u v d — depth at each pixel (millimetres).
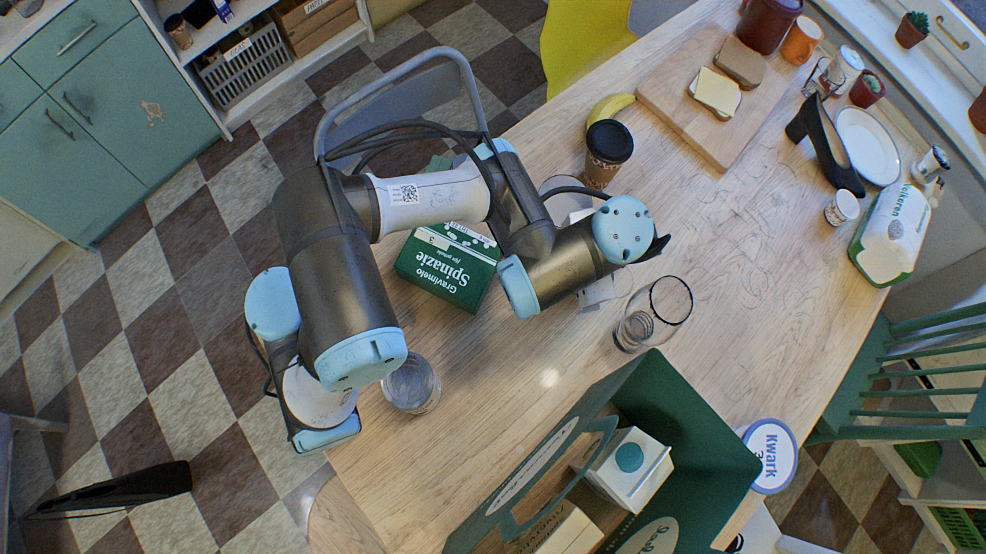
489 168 464
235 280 1550
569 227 461
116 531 1205
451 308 738
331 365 309
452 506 629
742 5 1031
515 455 657
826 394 679
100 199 1433
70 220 1373
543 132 860
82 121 1186
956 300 906
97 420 1342
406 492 636
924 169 804
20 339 1436
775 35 890
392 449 658
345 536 876
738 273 761
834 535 1220
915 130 946
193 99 1491
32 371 1391
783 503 1274
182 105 1470
